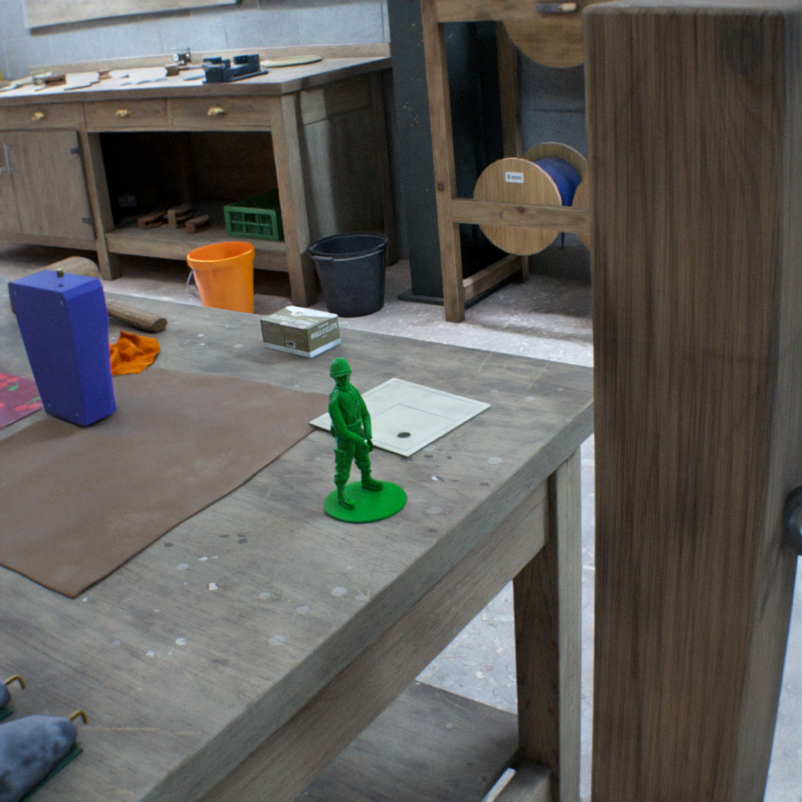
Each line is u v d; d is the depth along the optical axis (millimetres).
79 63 5295
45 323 1223
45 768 687
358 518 1003
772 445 510
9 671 816
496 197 3667
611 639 610
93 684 797
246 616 872
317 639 836
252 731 774
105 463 1163
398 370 1345
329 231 4169
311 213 4056
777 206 459
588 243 3535
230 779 843
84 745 730
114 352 1429
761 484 517
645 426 543
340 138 4126
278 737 892
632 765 640
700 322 503
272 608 881
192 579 931
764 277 475
